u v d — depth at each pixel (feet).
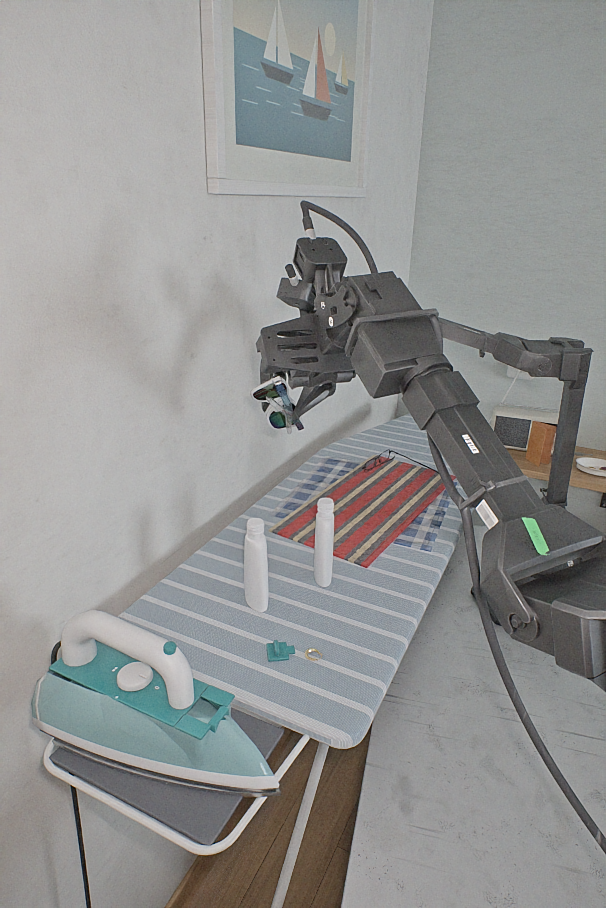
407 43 4.931
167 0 2.455
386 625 2.687
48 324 2.238
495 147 5.487
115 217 2.433
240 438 3.719
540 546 1.285
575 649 1.099
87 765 2.056
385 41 4.521
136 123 2.435
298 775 5.186
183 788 1.985
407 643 2.617
